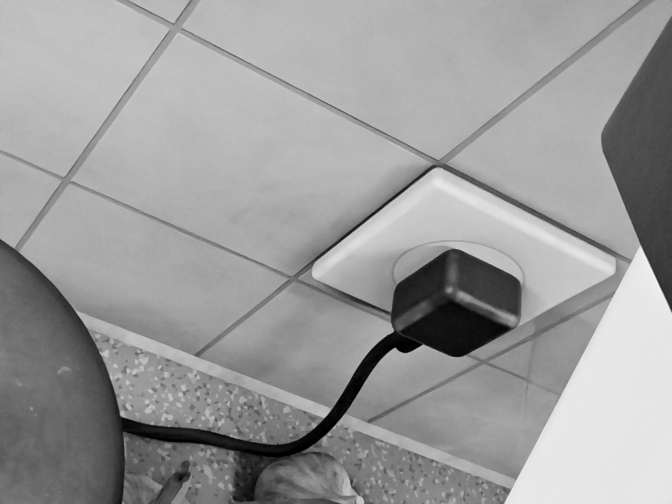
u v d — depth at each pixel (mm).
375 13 295
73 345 226
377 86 320
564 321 421
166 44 316
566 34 292
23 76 338
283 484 464
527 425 508
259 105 334
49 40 322
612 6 281
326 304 435
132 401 470
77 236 416
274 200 377
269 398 511
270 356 482
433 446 544
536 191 353
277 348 474
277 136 346
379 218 367
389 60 310
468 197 347
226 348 481
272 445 483
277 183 368
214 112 340
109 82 335
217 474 477
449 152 342
